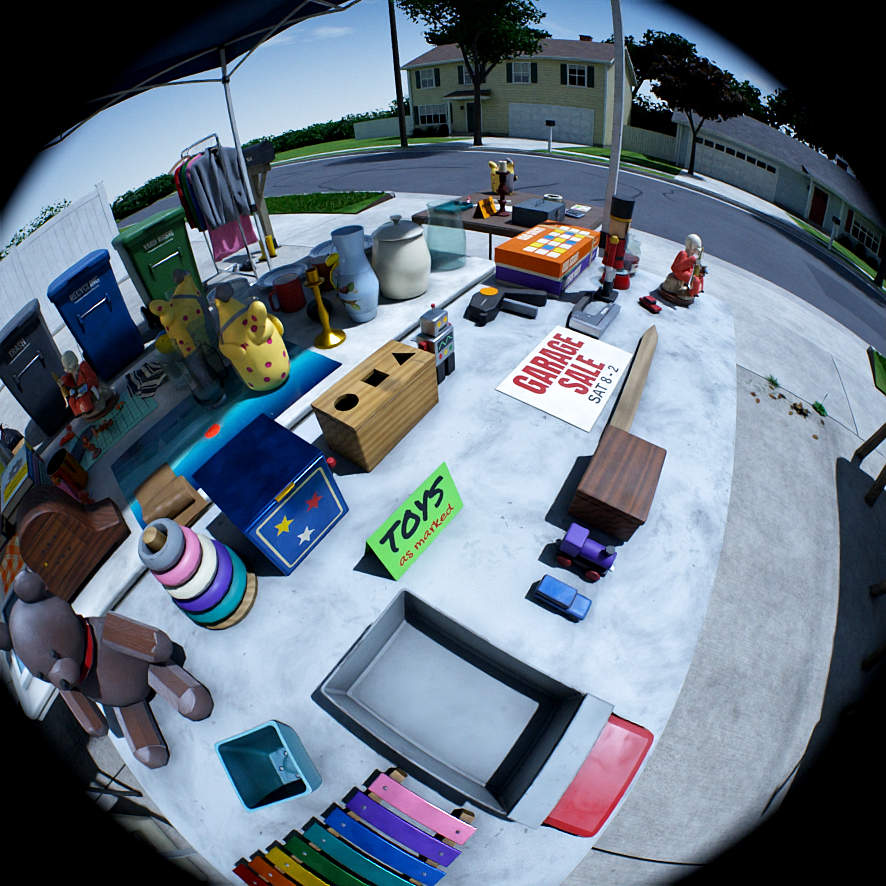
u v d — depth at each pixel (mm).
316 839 231
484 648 321
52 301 1511
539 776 215
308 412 729
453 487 521
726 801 531
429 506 493
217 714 347
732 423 622
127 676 285
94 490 600
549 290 947
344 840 248
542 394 695
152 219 1968
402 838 239
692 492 529
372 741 340
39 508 351
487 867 221
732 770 611
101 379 2319
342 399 606
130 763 261
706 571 439
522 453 607
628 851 518
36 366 1587
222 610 406
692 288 889
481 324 874
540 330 847
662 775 687
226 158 2059
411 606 369
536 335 833
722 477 541
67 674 190
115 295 2005
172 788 255
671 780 665
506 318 889
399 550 468
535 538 506
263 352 673
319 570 490
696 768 667
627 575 455
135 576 484
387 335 865
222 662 397
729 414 638
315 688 382
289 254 3513
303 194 5933
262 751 311
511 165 1826
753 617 964
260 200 3268
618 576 456
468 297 972
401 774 299
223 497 409
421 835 242
